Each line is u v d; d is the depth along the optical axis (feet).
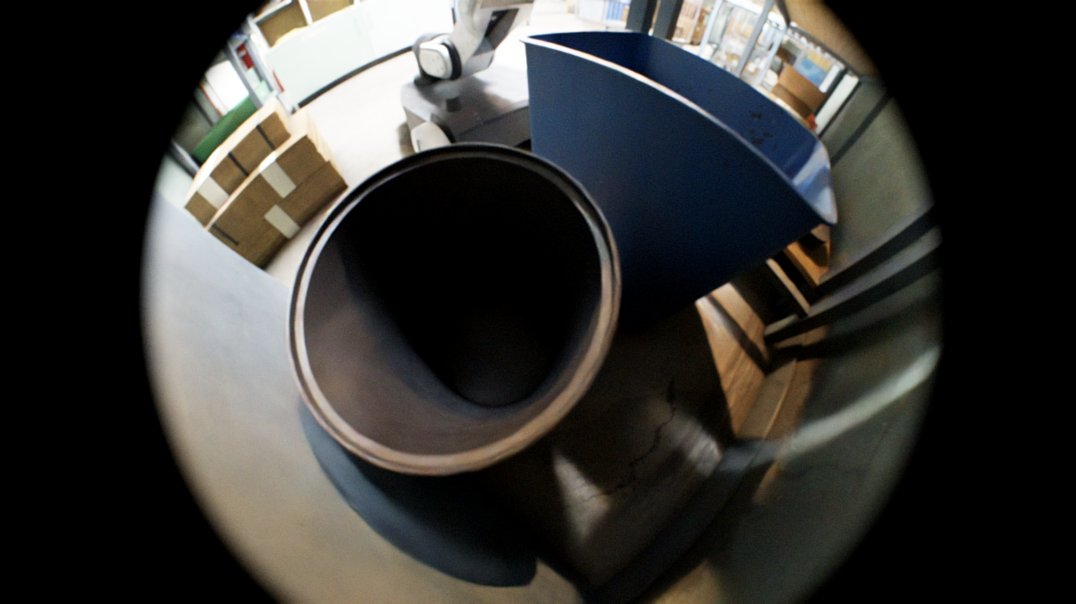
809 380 1.096
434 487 0.872
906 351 0.390
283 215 1.712
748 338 1.713
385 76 3.784
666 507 1.224
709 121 0.418
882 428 0.363
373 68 4.270
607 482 1.312
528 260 1.180
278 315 0.646
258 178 1.241
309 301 0.538
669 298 1.047
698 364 1.626
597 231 0.619
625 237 1.029
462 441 0.540
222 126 0.976
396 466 0.362
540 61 0.646
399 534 0.484
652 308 1.217
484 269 1.387
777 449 0.970
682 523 1.086
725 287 1.891
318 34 2.375
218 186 0.948
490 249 1.214
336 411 0.426
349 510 0.409
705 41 3.965
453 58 1.641
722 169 0.492
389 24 3.447
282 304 0.704
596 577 1.015
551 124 0.869
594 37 0.787
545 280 1.188
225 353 0.317
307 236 1.948
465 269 1.343
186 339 0.195
